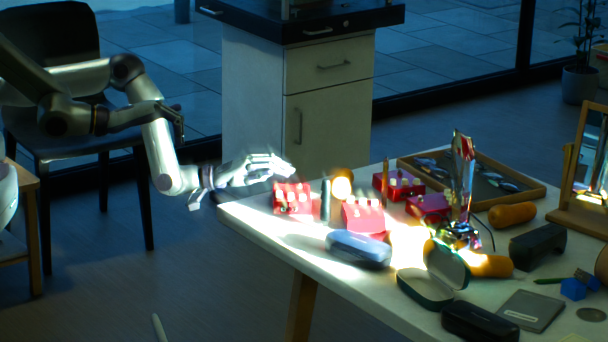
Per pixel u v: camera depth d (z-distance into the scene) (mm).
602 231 2830
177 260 4373
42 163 4111
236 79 4617
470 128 5780
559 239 2707
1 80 2889
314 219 2900
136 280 4218
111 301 4070
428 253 2616
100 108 2411
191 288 4171
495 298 2541
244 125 4640
